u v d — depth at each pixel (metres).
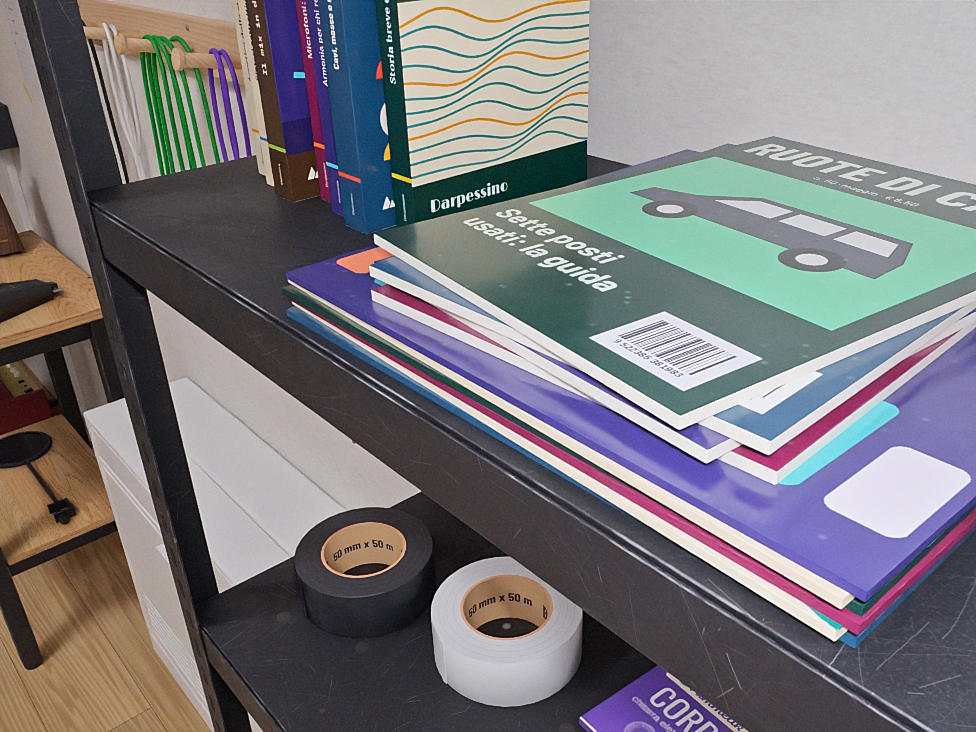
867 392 0.317
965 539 0.290
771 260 0.384
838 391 0.297
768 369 0.300
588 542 0.310
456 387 0.362
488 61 0.544
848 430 0.306
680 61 0.626
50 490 2.127
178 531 0.830
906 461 0.289
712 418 0.287
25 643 1.995
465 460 0.356
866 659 0.248
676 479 0.285
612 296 0.357
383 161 0.554
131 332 0.734
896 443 0.298
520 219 0.442
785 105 0.576
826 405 0.292
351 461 1.295
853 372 0.307
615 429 0.312
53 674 2.018
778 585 0.262
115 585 2.271
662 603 0.289
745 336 0.322
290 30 0.584
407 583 0.815
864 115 0.538
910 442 0.298
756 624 0.263
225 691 0.936
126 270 0.630
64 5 0.621
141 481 1.460
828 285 0.359
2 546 1.949
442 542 0.938
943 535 0.271
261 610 0.859
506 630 0.825
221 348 1.560
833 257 0.384
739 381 0.294
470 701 0.755
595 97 0.698
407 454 0.393
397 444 0.397
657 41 0.635
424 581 0.837
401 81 0.512
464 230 0.431
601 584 0.312
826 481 0.281
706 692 0.287
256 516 1.355
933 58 0.497
